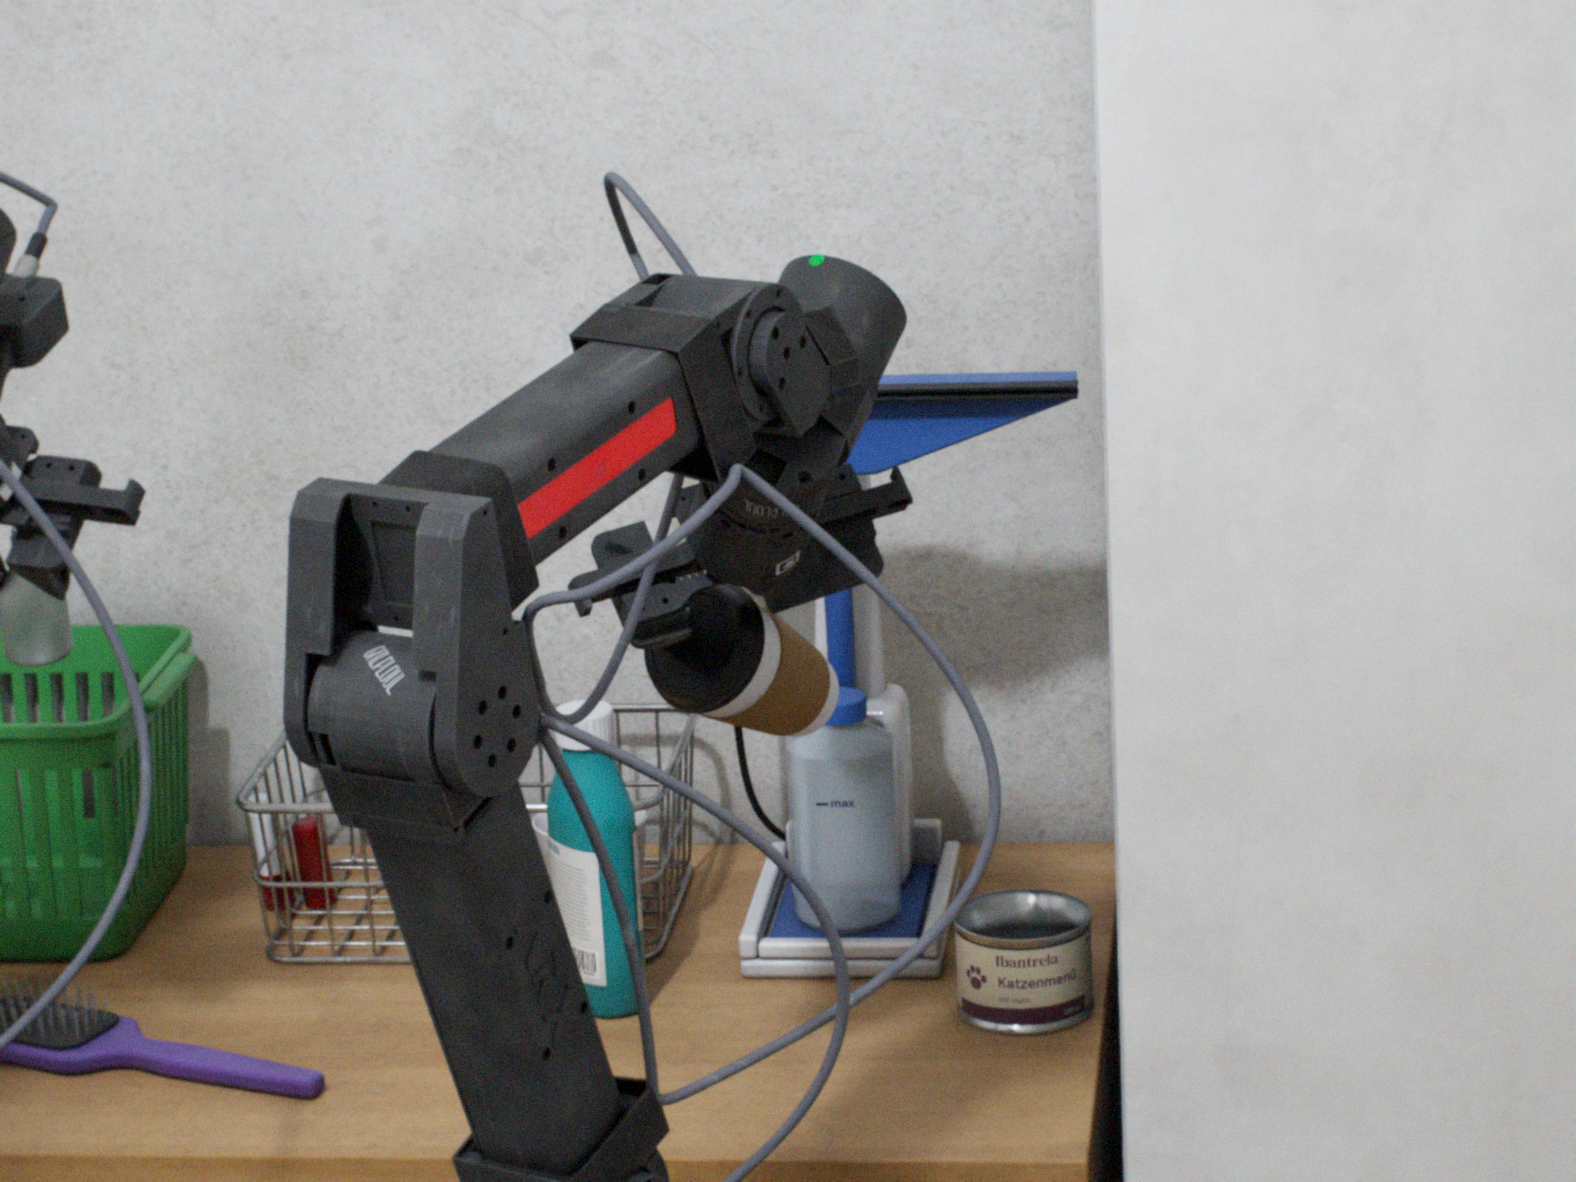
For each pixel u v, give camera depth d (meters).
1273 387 1.729
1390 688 1.762
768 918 2.293
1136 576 1.761
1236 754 1.780
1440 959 1.797
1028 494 2.375
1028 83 2.303
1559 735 1.759
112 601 2.463
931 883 2.345
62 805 2.284
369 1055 2.176
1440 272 1.705
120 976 2.301
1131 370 1.734
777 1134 1.733
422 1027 2.210
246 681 2.468
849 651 2.261
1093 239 2.325
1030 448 2.366
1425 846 1.782
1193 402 1.735
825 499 1.926
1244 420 1.735
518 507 1.610
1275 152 1.699
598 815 2.172
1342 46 1.682
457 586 1.560
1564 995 1.795
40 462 1.928
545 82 2.336
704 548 1.876
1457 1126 1.819
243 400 2.415
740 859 2.431
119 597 2.462
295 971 2.296
